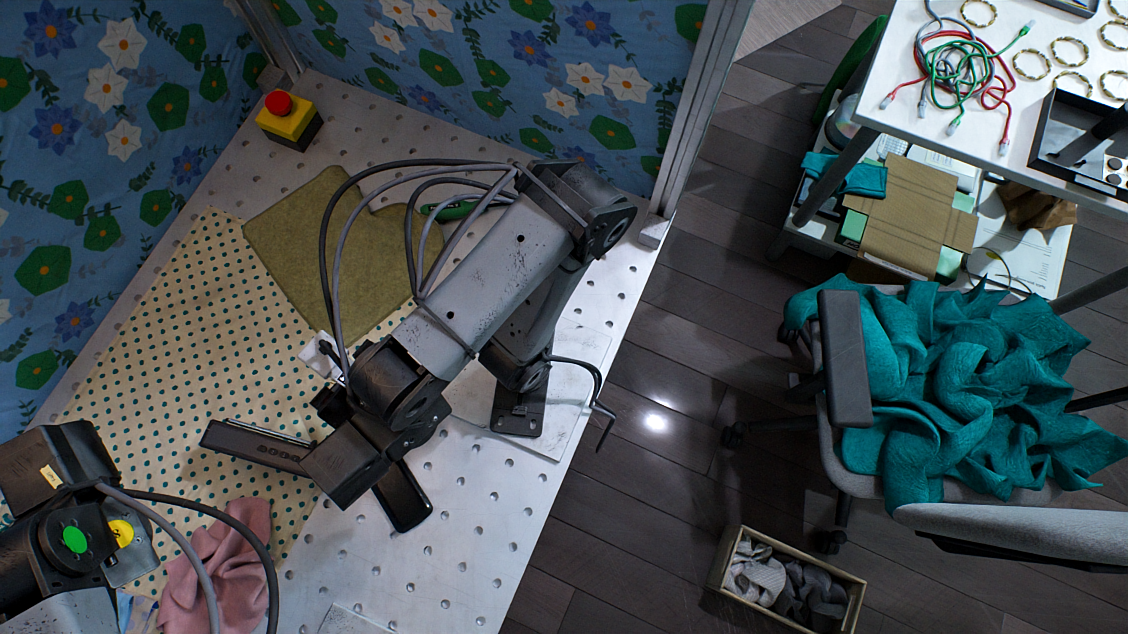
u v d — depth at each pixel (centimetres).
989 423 112.9
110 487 48.2
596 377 85.4
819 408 124.4
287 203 102.0
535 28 78.6
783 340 176.0
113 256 92.7
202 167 102.1
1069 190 112.1
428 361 53.1
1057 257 160.2
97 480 48.4
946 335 122.0
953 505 94.0
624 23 71.9
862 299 123.0
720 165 193.4
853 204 161.0
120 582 48.8
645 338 175.4
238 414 91.3
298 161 104.7
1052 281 158.1
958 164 167.6
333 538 86.3
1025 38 122.5
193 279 97.7
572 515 160.3
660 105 81.8
